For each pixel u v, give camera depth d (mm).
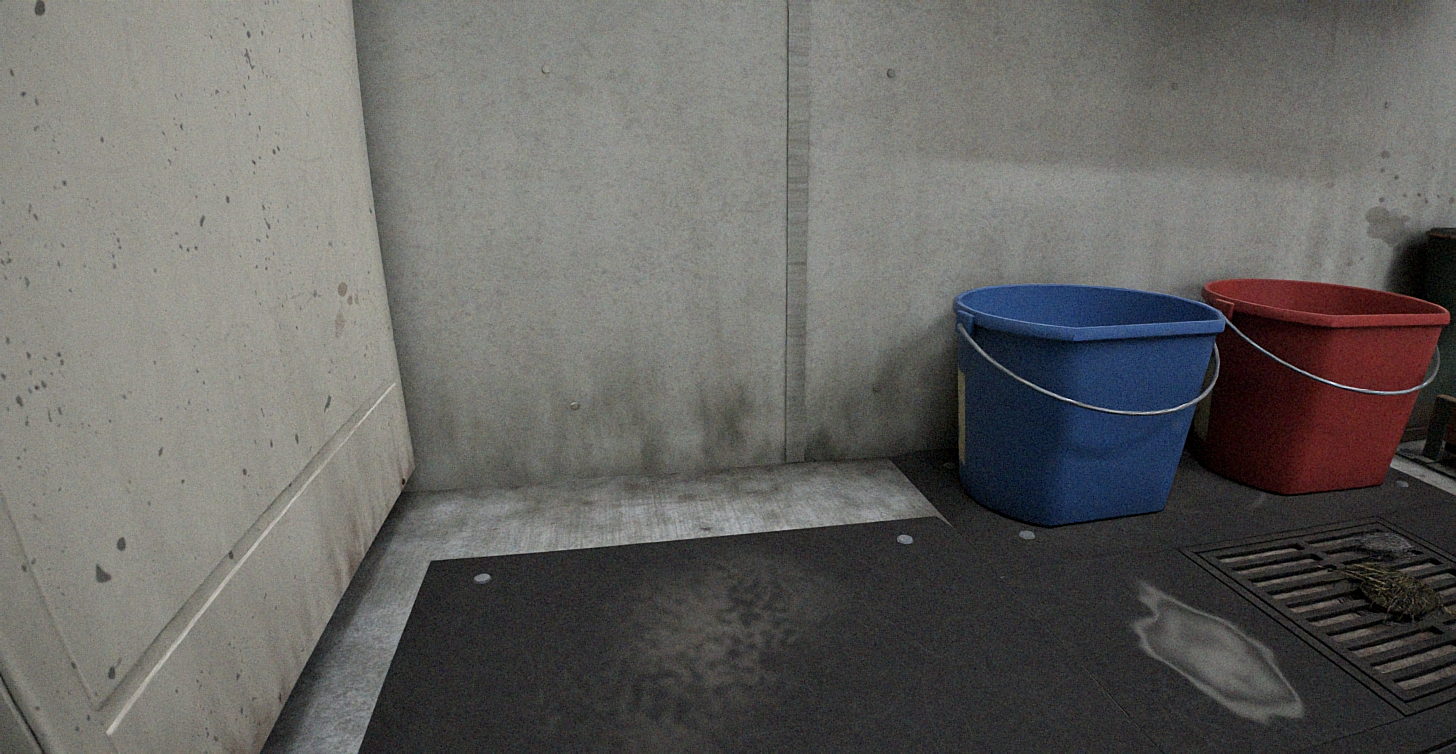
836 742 550
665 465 1047
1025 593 753
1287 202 1095
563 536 877
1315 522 864
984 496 917
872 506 949
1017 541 843
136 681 356
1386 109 1077
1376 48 1041
